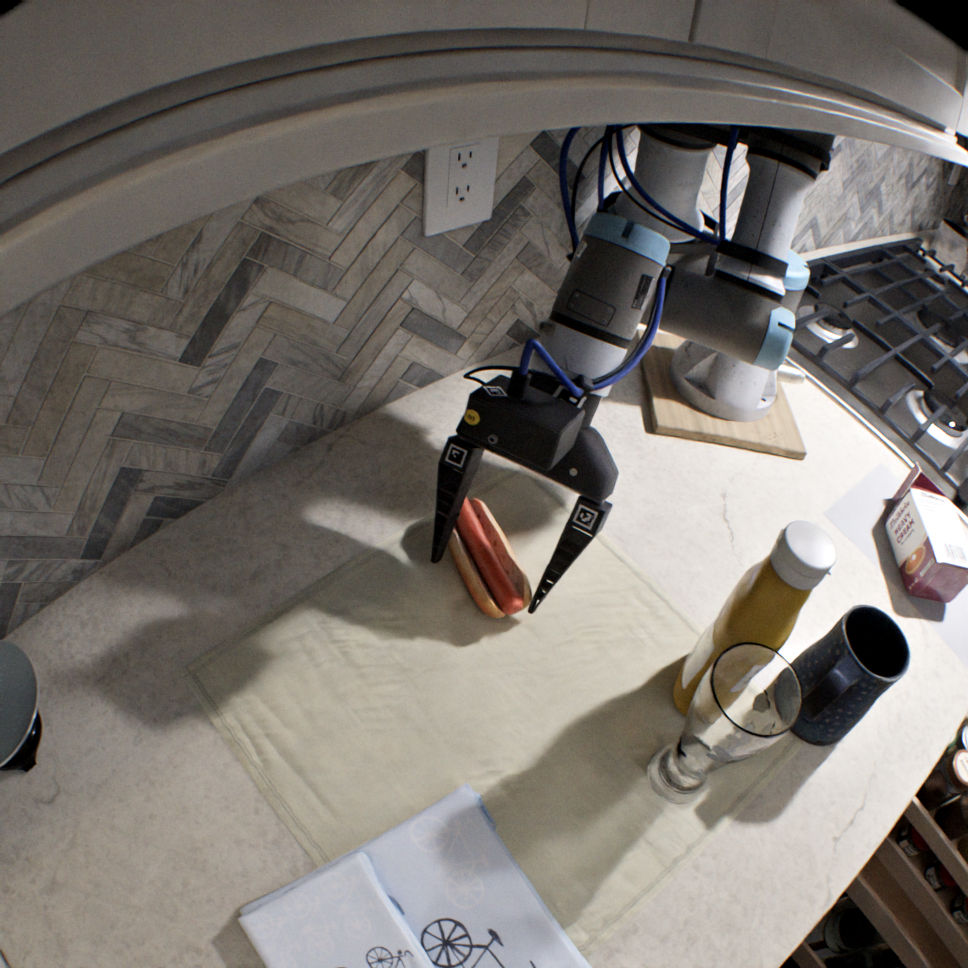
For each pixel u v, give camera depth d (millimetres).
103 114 103
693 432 718
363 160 148
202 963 479
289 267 495
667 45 170
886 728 590
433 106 141
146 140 117
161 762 543
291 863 517
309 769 548
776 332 484
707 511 684
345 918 486
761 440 719
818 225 943
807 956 1135
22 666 506
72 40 64
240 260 459
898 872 810
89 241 118
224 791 537
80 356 430
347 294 560
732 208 774
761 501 697
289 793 539
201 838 520
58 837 509
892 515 679
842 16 145
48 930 476
